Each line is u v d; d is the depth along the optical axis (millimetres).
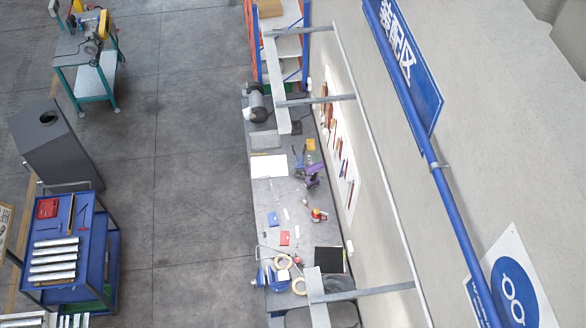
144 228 4330
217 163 4790
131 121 5123
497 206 1146
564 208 882
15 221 4347
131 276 4042
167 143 4941
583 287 843
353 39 2392
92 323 3781
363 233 2720
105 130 5043
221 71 5611
